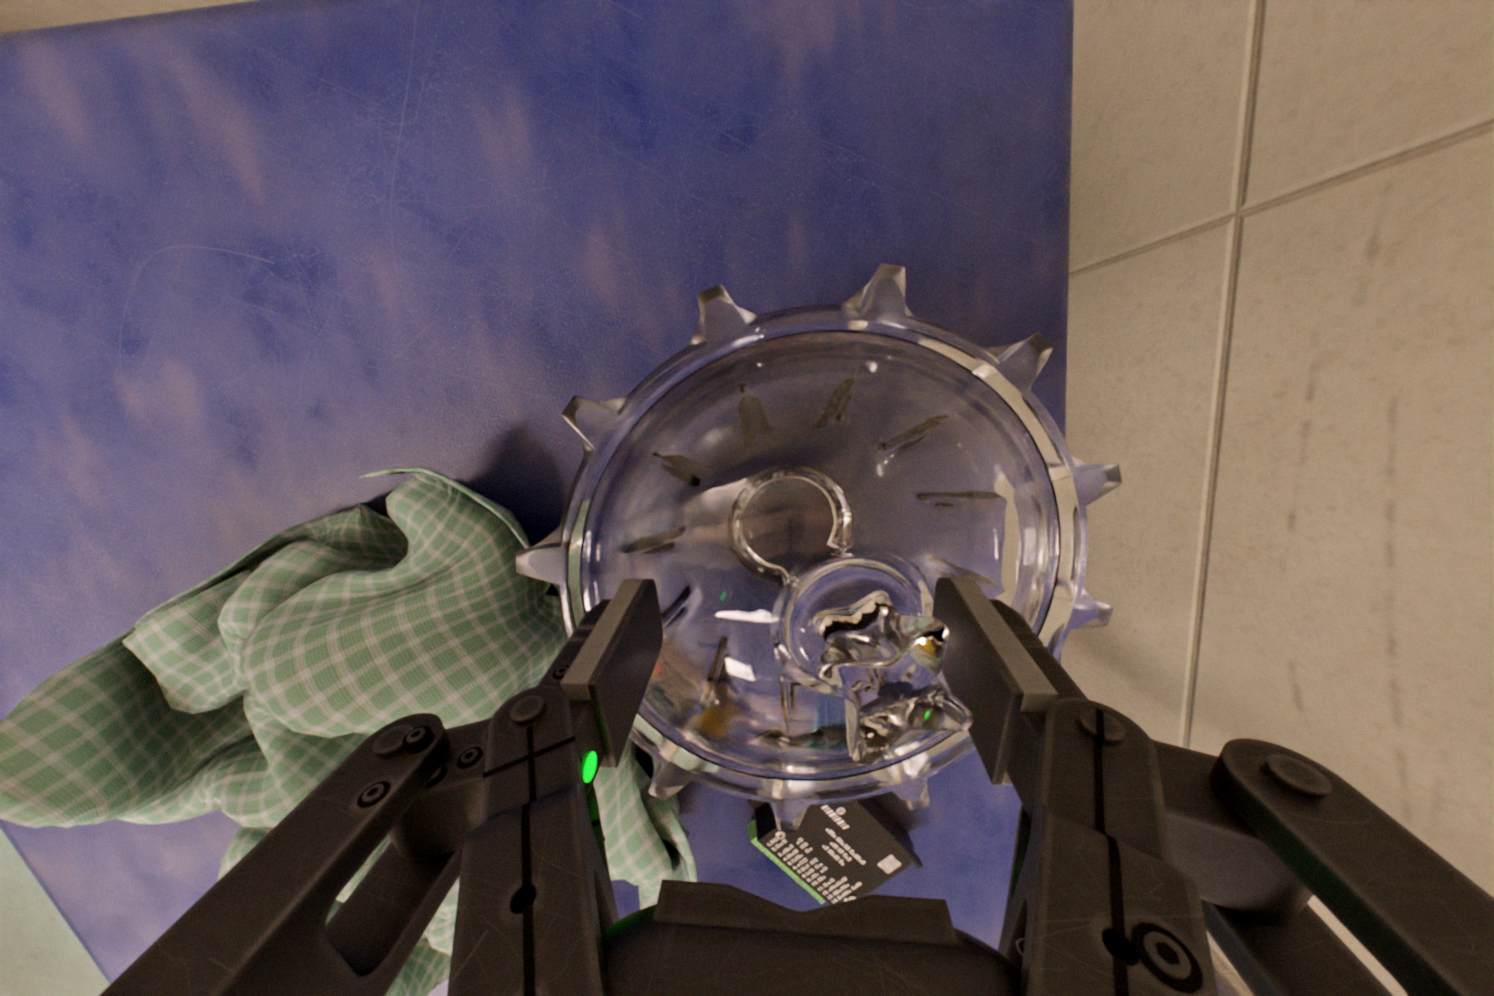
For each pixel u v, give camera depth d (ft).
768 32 0.538
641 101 0.546
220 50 0.509
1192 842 0.183
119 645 0.570
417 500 0.533
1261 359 0.930
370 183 0.548
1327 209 0.799
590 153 0.555
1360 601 0.841
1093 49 1.175
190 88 0.515
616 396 0.624
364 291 0.574
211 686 0.549
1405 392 0.744
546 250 0.576
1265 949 0.176
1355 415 0.807
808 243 0.594
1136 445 1.241
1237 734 1.101
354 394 0.602
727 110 0.553
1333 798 0.168
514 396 0.615
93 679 0.514
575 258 0.581
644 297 0.597
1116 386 1.272
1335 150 0.777
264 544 0.567
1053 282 0.626
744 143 0.563
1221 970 0.746
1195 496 1.107
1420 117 0.684
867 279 0.609
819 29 0.540
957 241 0.605
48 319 0.559
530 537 0.662
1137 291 1.166
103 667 0.524
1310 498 0.888
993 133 0.578
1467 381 0.682
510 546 0.582
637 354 0.613
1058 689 0.243
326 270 0.566
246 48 0.510
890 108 0.564
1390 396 0.761
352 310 0.578
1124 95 1.116
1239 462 1.000
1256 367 0.940
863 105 0.561
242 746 0.602
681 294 0.599
